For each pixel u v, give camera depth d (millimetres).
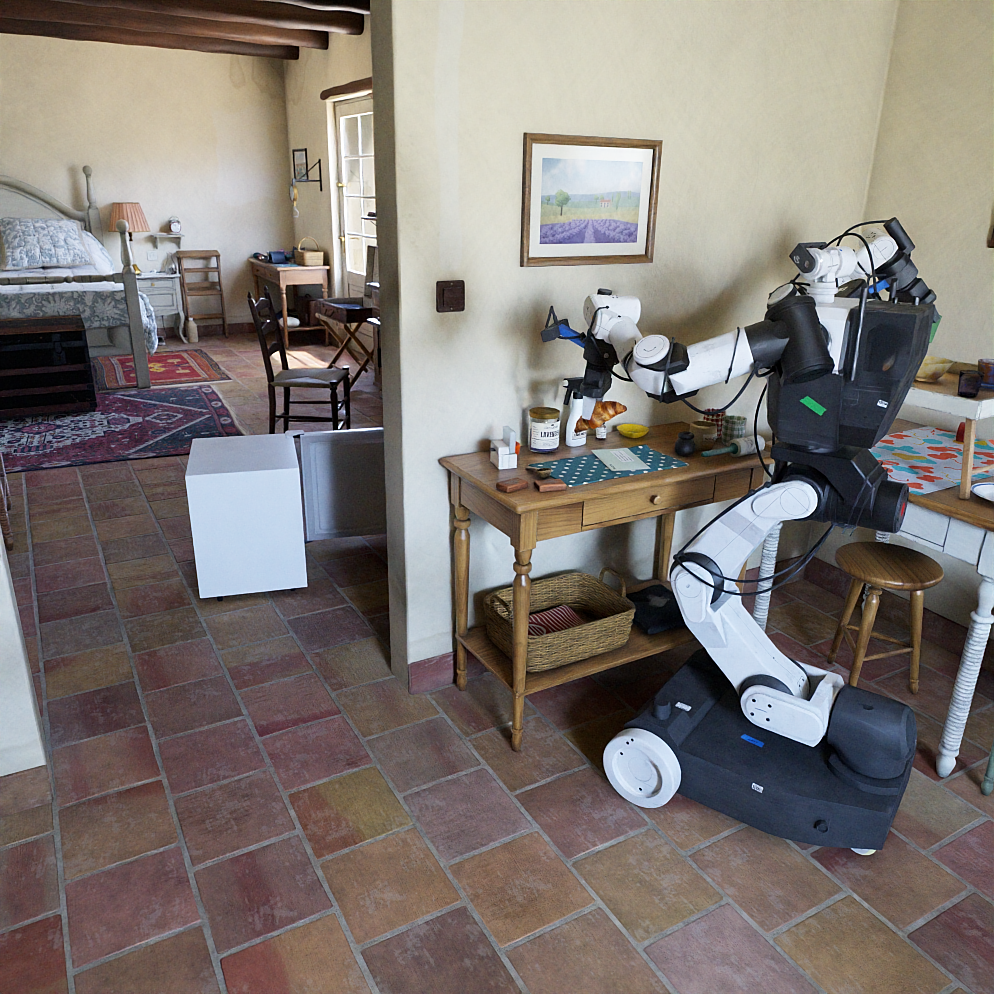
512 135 2137
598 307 1835
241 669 2655
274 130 8163
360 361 6792
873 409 1680
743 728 2134
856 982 1640
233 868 1884
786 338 1575
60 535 3631
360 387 6406
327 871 1881
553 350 2411
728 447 2335
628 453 2344
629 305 1885
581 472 2204
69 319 5455
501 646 2392
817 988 1627
